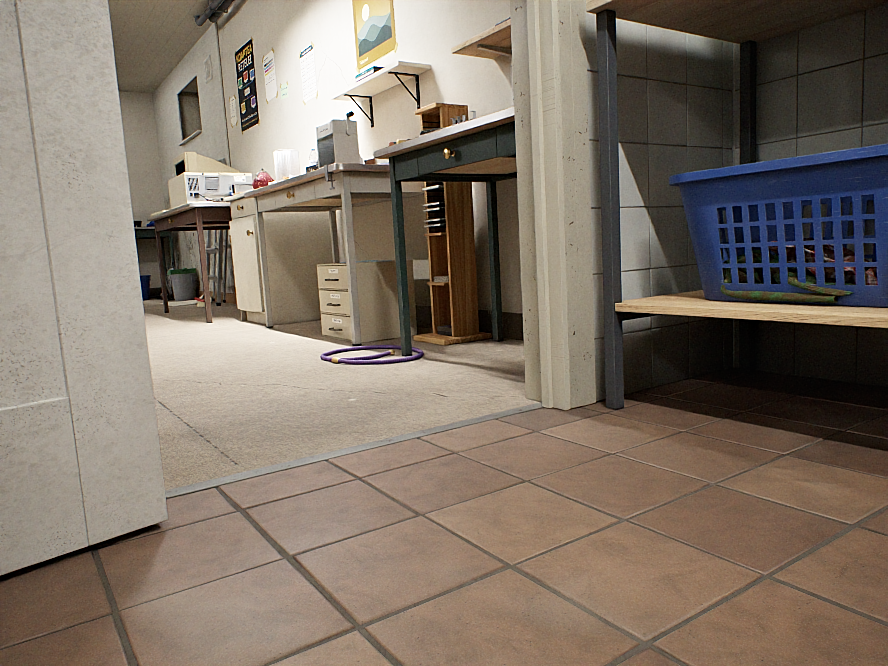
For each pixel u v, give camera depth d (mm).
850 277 1239
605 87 1422
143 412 950
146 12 5071
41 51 836
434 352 2476
